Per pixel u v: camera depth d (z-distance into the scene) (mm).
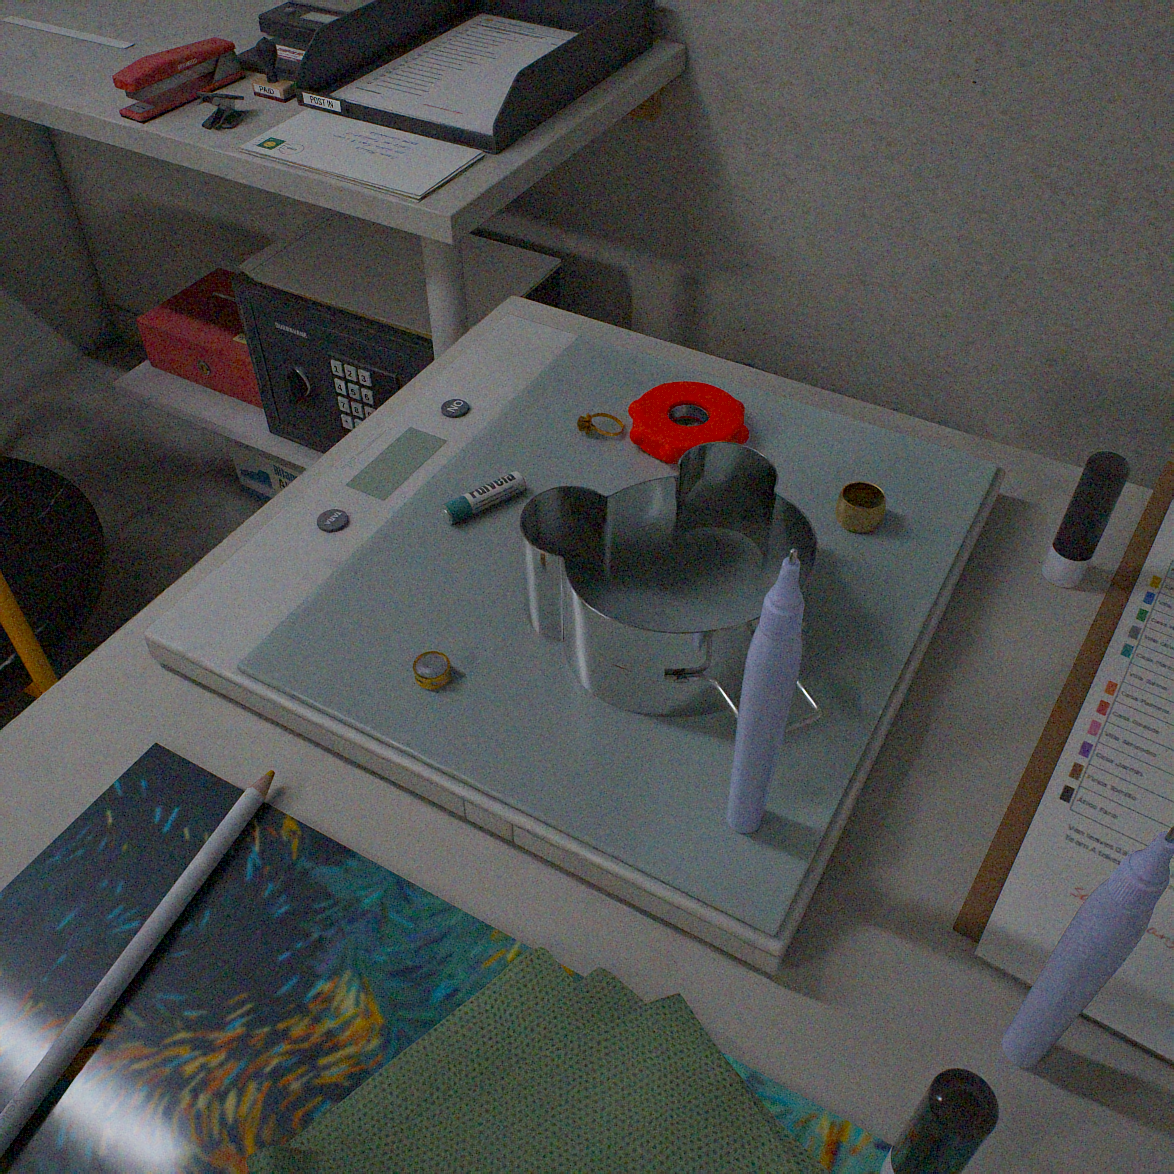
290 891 411
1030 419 1392
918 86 1209
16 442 2063
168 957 392
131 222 2065
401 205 1027
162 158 1153
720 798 411
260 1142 349
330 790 445
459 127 1132
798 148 1322
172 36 1331
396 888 411
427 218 1021
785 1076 365
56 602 1520
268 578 500
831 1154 346
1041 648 498
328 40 1185
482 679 452
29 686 1452
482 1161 338
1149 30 1070
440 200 1026
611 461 553
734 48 1285
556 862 414
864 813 437
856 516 507
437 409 591
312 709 447
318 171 1064
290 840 426
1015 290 1298
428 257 1107
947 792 444
